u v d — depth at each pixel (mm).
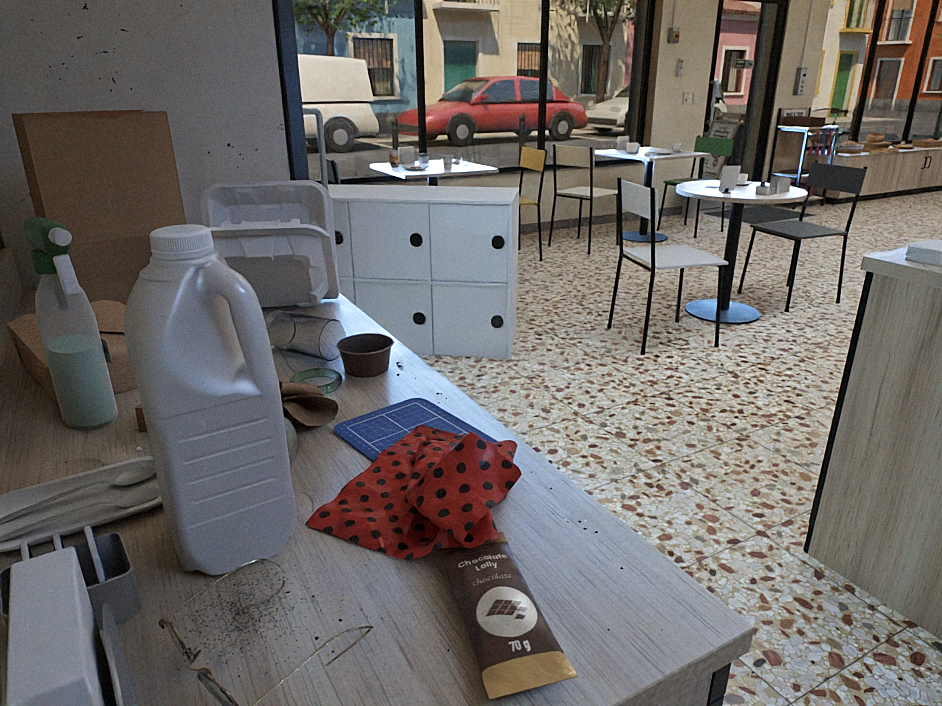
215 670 461
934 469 1585
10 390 882
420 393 872
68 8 1231
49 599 364
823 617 1723
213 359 501
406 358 983
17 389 885
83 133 997
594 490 2266
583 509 635
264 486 543
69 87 1273
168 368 468
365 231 3189
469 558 532
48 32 1229
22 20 1204
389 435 764
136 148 1047
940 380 1535
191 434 495
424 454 689
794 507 2171
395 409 824
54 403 846
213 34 1362
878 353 1653
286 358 983
